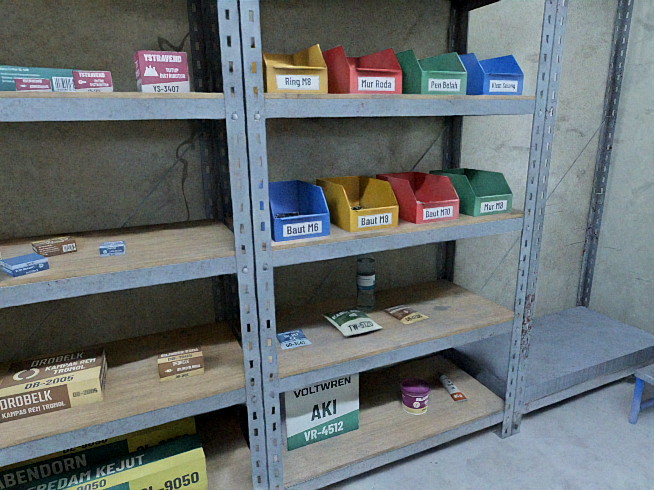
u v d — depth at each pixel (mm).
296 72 1029
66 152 1211
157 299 1403
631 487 1380
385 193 1279
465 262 1894
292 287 1587
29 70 946
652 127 1880
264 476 1215
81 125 1210
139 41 1220
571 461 1489
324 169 1531
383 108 1104
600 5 1865
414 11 1529
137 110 885
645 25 1857
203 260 1010
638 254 1997
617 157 2030
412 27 1540
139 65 946
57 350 1319
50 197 1220
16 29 1107
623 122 1986
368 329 1354
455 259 1867
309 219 1129
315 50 1098
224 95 943
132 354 1281
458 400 1613
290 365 1208
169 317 1432
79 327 1329
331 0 1406
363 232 1187
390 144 1613
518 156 1875
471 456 1519
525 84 1801
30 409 1010
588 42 1886
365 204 1397
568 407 1766
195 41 1265
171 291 1415
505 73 1257
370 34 1484
